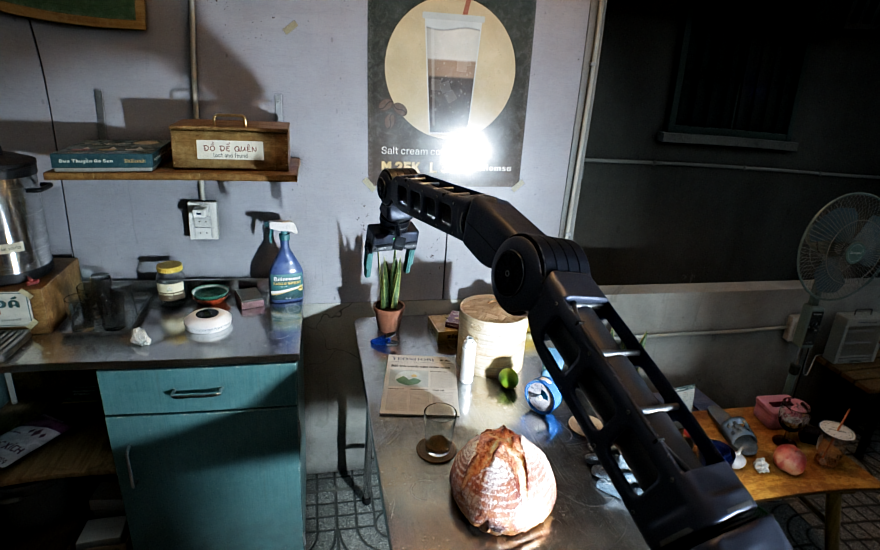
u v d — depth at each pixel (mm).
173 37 1543
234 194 1736
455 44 1729
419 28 1688
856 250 1940
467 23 1715
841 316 2438
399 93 1742
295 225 1814
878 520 2112
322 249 1862
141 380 1395
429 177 1115
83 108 1549
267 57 1622
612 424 595
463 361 1475
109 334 1477
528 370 1589
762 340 2484
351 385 2072
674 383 2445
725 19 2839
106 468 1493
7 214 1381
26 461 1497
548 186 1973
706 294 2311
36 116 1528
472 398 1433
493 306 1560
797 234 3466
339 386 2061
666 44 2823
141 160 1389
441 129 1811
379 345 1668
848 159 3360
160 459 1483
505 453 1066
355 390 2083
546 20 1769
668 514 526
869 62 3146
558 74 1840
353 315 1973
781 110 3111
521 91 1828
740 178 3214
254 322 1629
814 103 3157
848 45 3074
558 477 1175
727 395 2553
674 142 2955
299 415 1596
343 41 1654
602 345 655
